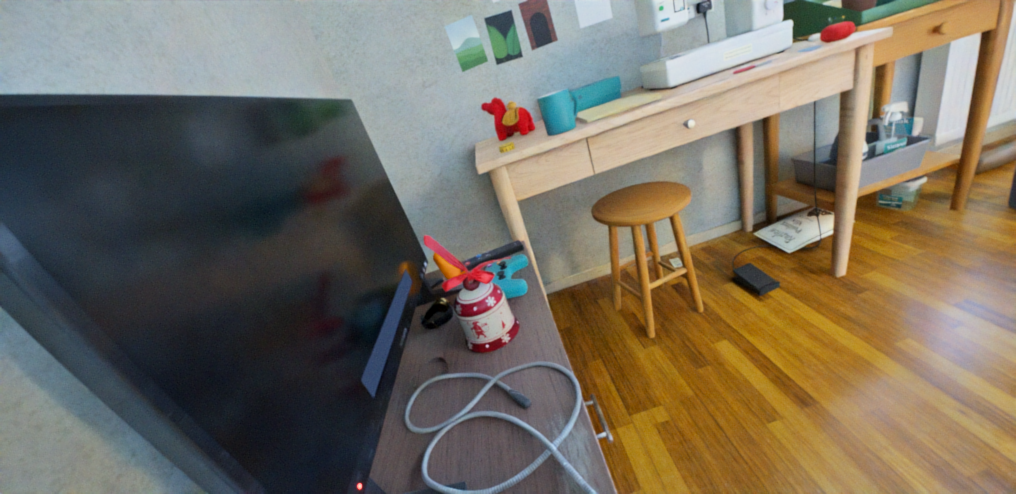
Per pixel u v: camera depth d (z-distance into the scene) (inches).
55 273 6.48
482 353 22.63
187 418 8.06
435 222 57.83
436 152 53.31
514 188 36.53
